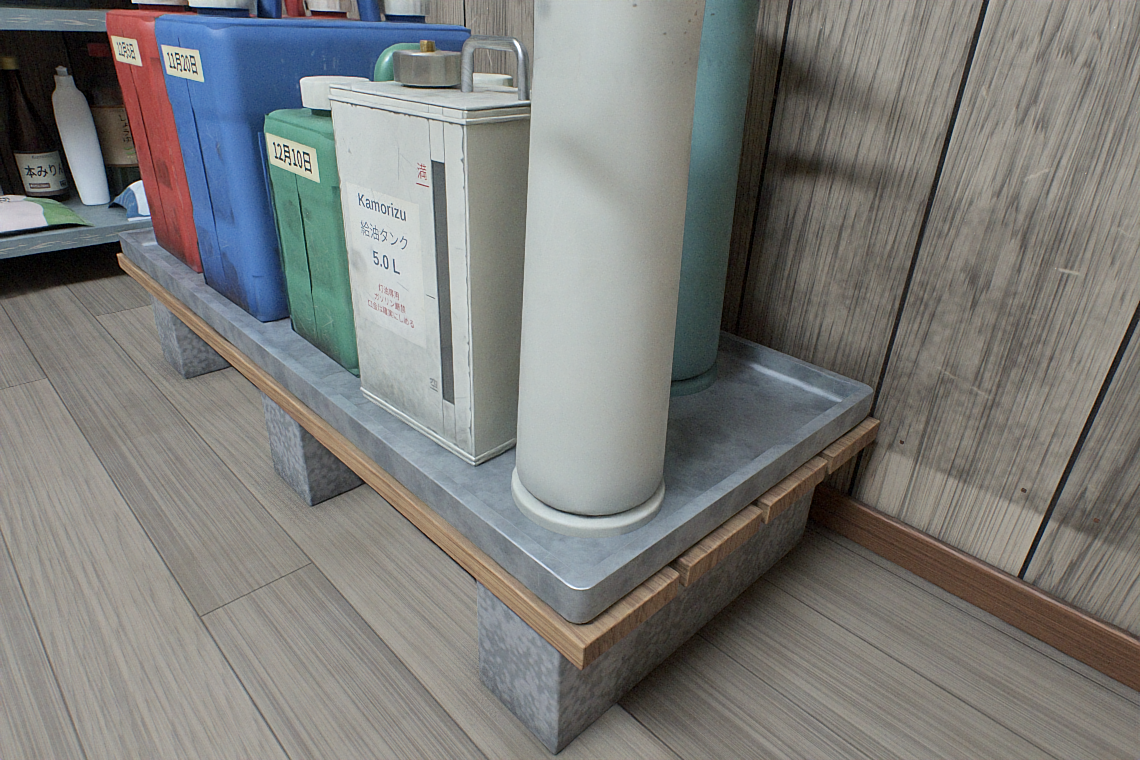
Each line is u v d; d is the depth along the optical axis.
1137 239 0.573
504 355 0.593
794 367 0.781
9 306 1.376
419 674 0.650
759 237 0.825
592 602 0.467
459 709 0.619
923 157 0.671
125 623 0.689
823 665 0.677
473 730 0.601
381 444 0.609
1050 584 0.702
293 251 0.774
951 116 0.644
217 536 0.807
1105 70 0.556
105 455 0.941
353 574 0.761
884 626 0.724
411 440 0.650
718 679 0.658
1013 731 0.621
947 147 0.656
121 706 0.608
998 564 0.734
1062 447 0.658
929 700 0.646
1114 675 0.672
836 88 0.711
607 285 0.452
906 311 0.726
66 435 0.980
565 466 0.517
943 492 0.754
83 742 0.577
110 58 1.703
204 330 0.889
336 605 0.721
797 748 0.598
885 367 0.764
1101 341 0.611
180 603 0.715
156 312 1.140
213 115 0.775
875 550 0.822
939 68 0.639
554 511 0.545
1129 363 0.602
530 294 0.488
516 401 0.626
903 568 0.804
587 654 0.466
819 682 0.659
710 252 0.690
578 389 0.487
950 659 0.690
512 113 0.510
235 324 0.810
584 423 0.498
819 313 0.798
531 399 0.516
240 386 1.125
